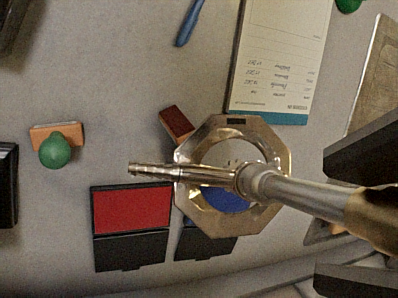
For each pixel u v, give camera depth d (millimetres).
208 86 351
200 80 343
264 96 381
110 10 269
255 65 356
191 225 432
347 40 415
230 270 521
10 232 315
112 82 301
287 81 387
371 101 507
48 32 252
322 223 587
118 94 309
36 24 244
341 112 474
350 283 57
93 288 404
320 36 379
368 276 52
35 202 316
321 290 68
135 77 309
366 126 64
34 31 246
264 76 368
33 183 306
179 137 299
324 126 469
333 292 63
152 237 397
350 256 634
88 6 258
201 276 493
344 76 443
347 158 70
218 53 338
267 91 380
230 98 361
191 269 474
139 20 285
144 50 301
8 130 272
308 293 518
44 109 281
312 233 585
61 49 265
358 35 421
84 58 278
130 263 407
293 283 540
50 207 326
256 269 546
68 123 287
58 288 378
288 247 571
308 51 381
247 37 335
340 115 476
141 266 425
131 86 312
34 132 270
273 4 330
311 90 412
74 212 343
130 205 361
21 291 353
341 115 477
